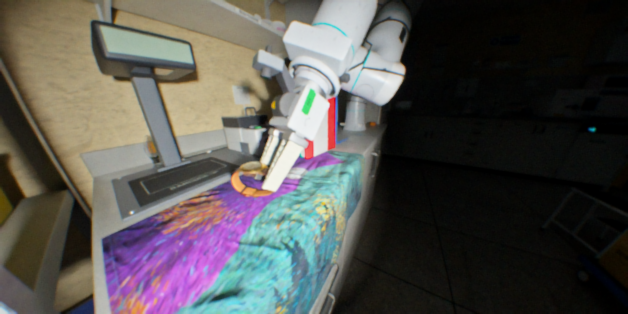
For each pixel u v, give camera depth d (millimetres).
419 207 1499
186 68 277
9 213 204
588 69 1583
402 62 2478
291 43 195
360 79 316
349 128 920
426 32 2383
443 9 1951
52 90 283
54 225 189
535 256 912
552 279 765
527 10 1720
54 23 265
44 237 167
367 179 845
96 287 119
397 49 316
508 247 1000
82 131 332
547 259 880
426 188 1834
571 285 719
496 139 1961
